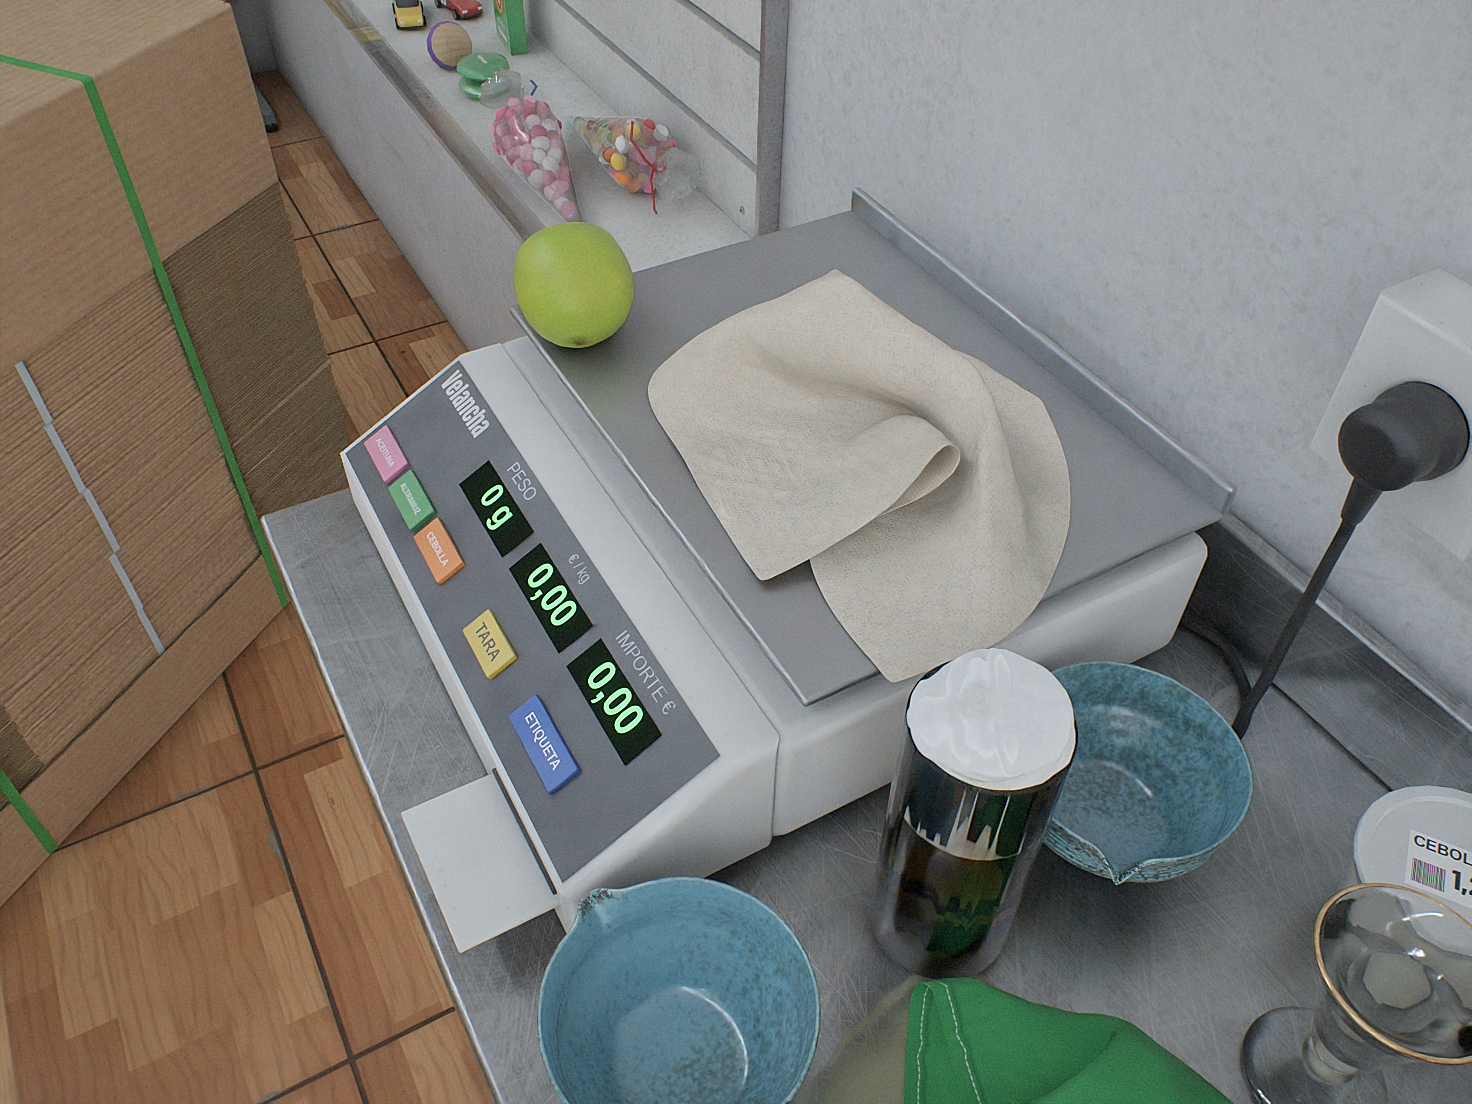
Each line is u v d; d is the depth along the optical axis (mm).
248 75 1461
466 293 2178
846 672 529
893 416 623
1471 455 473
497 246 1883
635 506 635
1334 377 596
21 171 1219
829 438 640
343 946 1461
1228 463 678
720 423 648
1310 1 539
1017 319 697
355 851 1553
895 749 583
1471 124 495
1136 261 687
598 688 567
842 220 804
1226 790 566
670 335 707
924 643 540
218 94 1426
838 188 942
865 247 780
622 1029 516
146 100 1334
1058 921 570
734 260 767
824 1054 524
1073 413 661
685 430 643
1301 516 645
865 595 559
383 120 2293
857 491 591
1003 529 557
